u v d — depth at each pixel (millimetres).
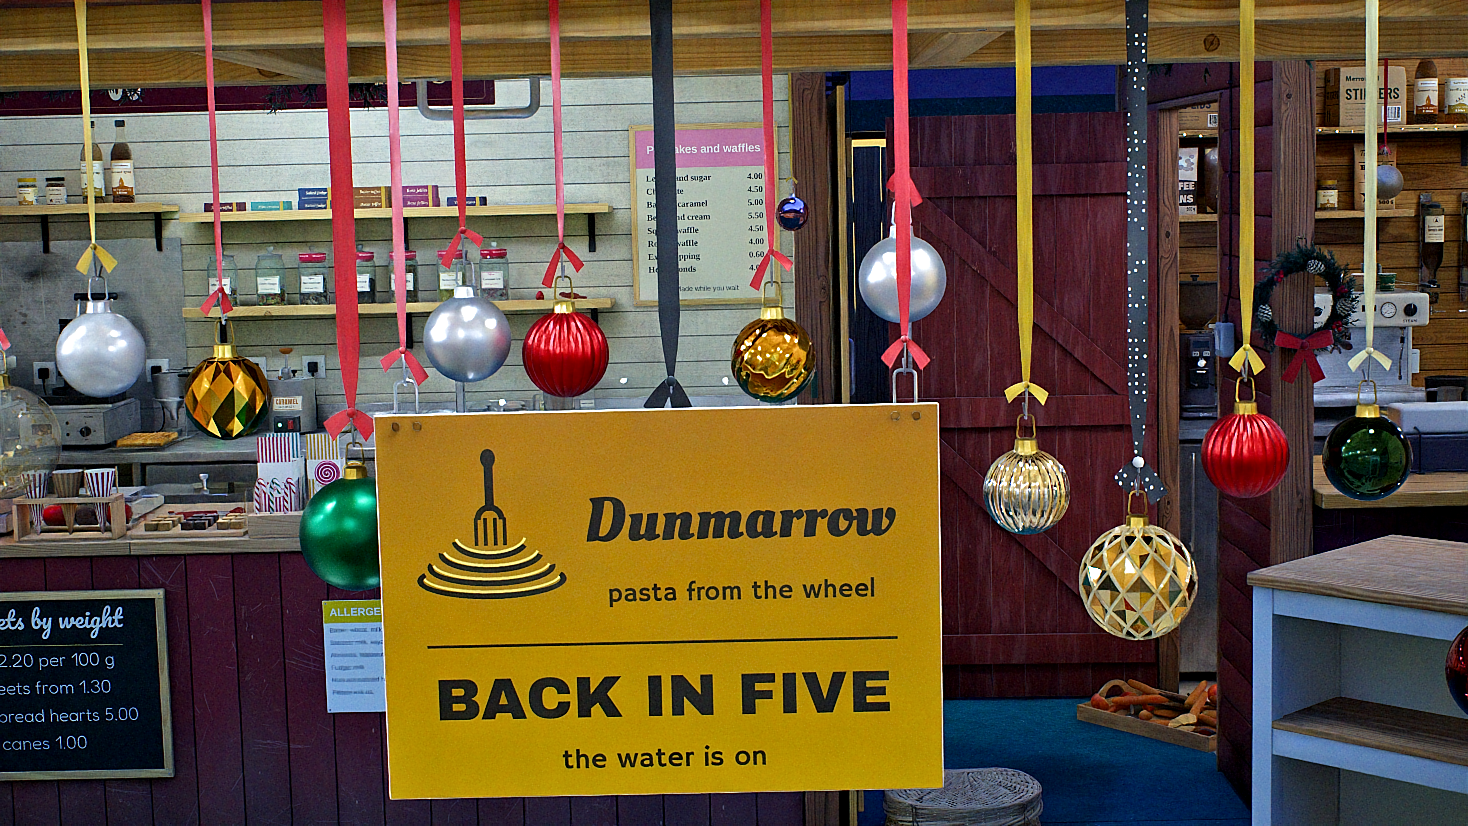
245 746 5507
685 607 1393
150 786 5523
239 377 1413
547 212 7444
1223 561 6059
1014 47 1992
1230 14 1538
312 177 7665
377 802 5521
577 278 7697
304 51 1796
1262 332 5522
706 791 1406
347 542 1405
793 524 1386
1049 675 7076
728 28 1543
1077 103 11244
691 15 1542
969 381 6975
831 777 1404
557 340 1401
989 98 11246
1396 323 7169
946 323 6956
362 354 7737
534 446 1382
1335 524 5431
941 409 6970
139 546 5437
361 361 7740
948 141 6888
